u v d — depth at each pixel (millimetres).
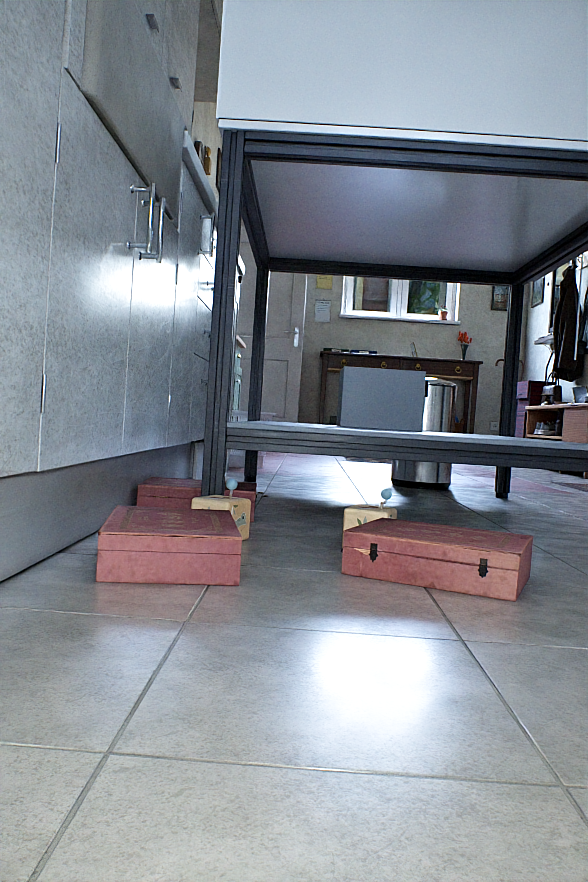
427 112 1432
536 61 1426
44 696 588
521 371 6045
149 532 1002
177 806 437
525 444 1464
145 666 674
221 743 525
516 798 471
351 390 2162
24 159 777
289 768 497
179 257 1688
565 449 1464
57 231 891
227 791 458
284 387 6481
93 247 1039
